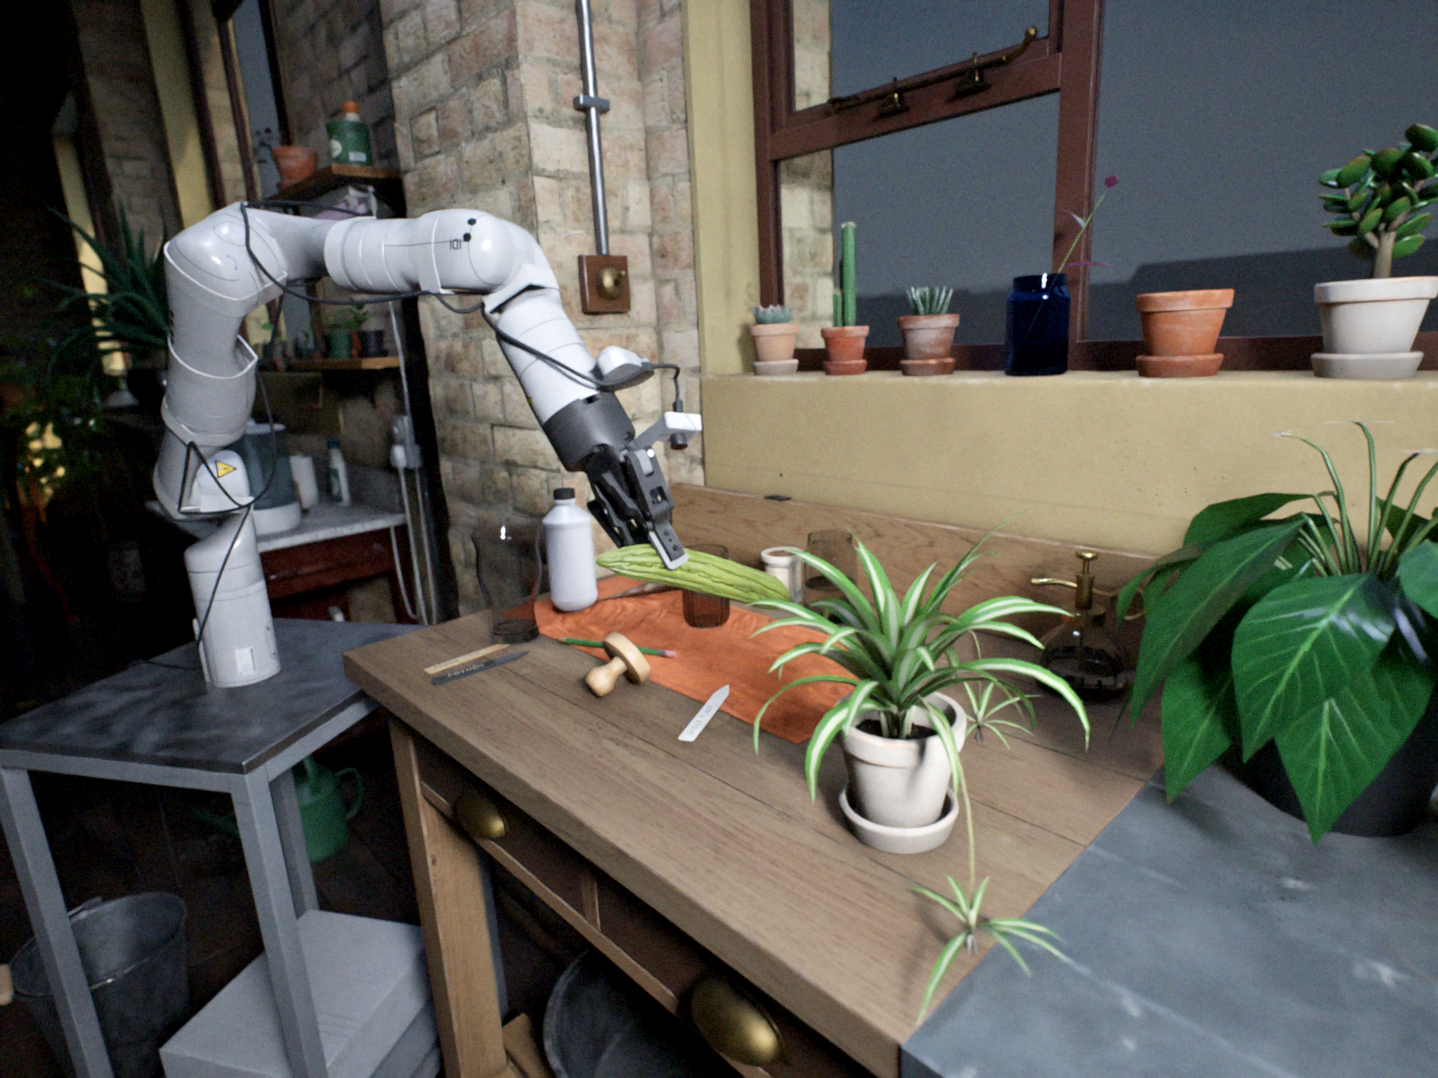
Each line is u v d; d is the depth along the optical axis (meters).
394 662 1.026
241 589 1.156
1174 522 0.847
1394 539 0.601
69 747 1.021
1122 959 0.497
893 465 1.089
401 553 2.362
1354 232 0.729
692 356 1.346
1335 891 0.545
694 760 0.754
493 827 0.881
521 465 1.390
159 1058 1.492
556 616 1.161
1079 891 0.557
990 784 0.690
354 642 1.325
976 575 1.010
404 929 1.468
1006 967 0.496
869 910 0.550
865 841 0.616
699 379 1.343
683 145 1.266
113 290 5.648
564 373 0.718
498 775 0.775
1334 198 0.717
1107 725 0.778
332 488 2.485
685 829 0.650
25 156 6.481
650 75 1.287
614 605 1.186
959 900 0.506
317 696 1.125
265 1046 1.235
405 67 1.398
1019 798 0.668
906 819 0.604
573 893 0.798
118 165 3.456
